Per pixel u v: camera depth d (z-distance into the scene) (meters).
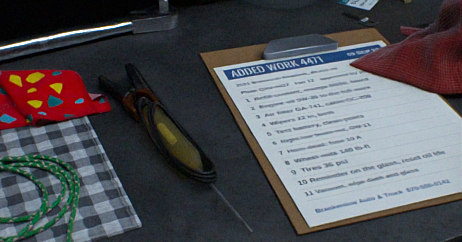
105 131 0.747
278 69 0.841
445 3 0.834
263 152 0.715
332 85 0.814
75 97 0.787
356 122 0.756
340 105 0.781
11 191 0.668
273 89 0.806
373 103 0.785
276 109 0.774
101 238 0.620
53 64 0.855
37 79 0.802
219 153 0.718
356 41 0.899
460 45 0.800
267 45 0.868
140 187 0.676
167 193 0.669
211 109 0.781
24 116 0.764
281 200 0.658
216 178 0.668
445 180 0.680
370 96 0.796
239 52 0.875
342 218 0.637
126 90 0.778
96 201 0.658
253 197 0.665
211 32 0.922
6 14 0.958
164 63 0.859
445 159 0.706
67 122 0.758
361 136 0.736
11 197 0.662
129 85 0.819
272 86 0.811
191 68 0.850
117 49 0.885
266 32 0.923
